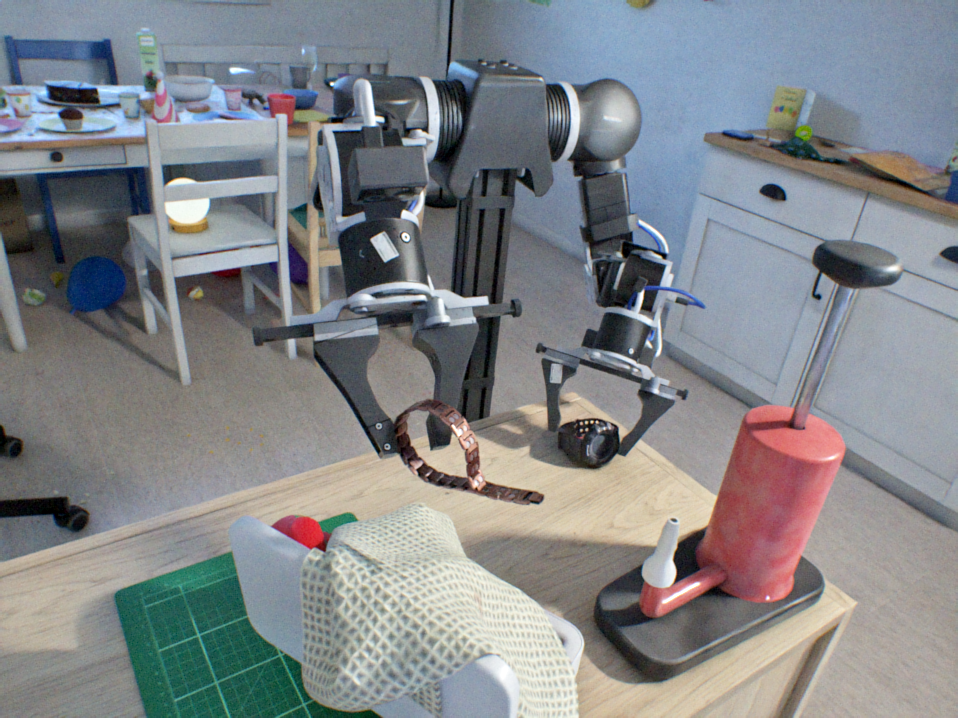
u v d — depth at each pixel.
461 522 0.722
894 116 2.358
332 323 0.456
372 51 3.983
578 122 0.921
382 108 0.808
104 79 3.390
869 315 2.147
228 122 2.123
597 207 0.982
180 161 2.524
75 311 2.833
